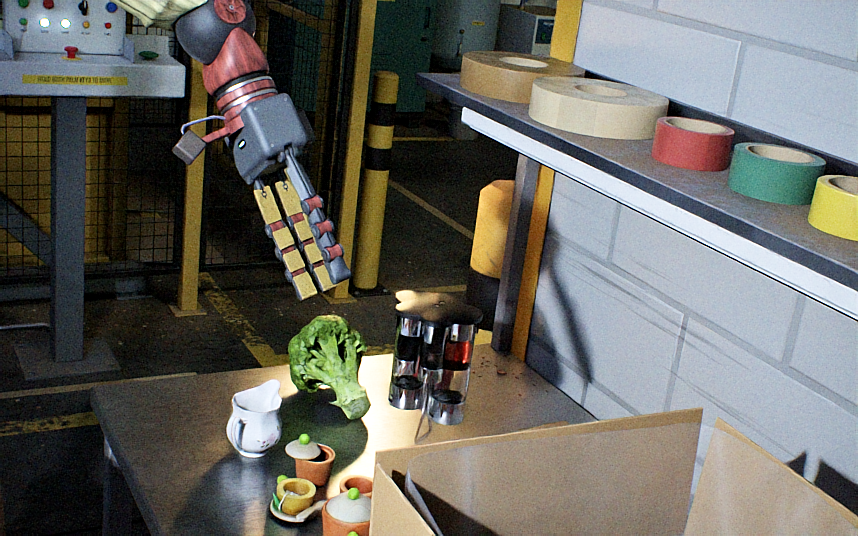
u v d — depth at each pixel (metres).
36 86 3.179
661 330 1.743
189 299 4.082
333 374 1.768
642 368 1.790
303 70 6.980
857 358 1.409
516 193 1.998
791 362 1.507
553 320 2.005
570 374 1.971
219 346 3.853
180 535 1.412
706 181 1.351
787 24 1.480
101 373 3.553
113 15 3.342
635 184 1.359
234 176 5.406
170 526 1.428
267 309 4.218
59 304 3.495
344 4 4.211
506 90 1.694
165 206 5.244
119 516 1.808
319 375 1.769
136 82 3.310
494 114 1.638
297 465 1.553
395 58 7.255
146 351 3.746
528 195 1.991
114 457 1.766
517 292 2.058
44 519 2.766
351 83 4.117
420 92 7.431
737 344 1.599
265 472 1.580
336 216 4.272
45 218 4.194
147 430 1.653
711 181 1.354
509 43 8.128
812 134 1.454
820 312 1.458
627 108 1.514
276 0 4.821
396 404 1.701
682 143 1.395
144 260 4.455
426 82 1.818
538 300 2.045
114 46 3.375
